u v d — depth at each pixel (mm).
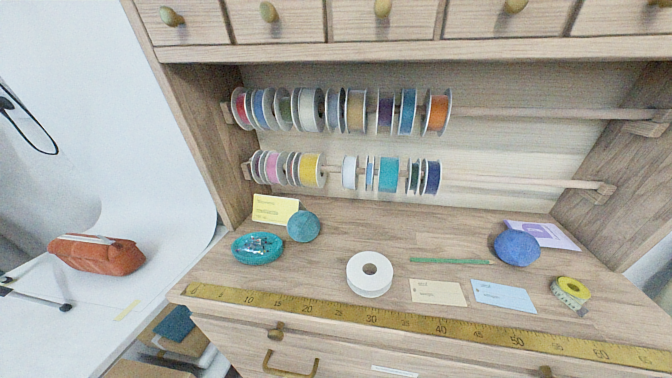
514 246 353
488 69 376
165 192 668
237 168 459
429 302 320
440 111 340
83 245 511
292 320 313
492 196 513
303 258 398
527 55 224
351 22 232
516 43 220
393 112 342
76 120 565
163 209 701
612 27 203
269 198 484
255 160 461
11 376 376
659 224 311
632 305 316
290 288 344
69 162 701
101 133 576
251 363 478
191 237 668
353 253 408
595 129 402
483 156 463
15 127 608
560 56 220
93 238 527
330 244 430
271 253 381
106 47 446
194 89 343
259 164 447
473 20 216
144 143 573
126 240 536
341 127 389
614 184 375
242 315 342
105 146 600
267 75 439
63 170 728
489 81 386
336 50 248
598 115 328
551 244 408
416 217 506
